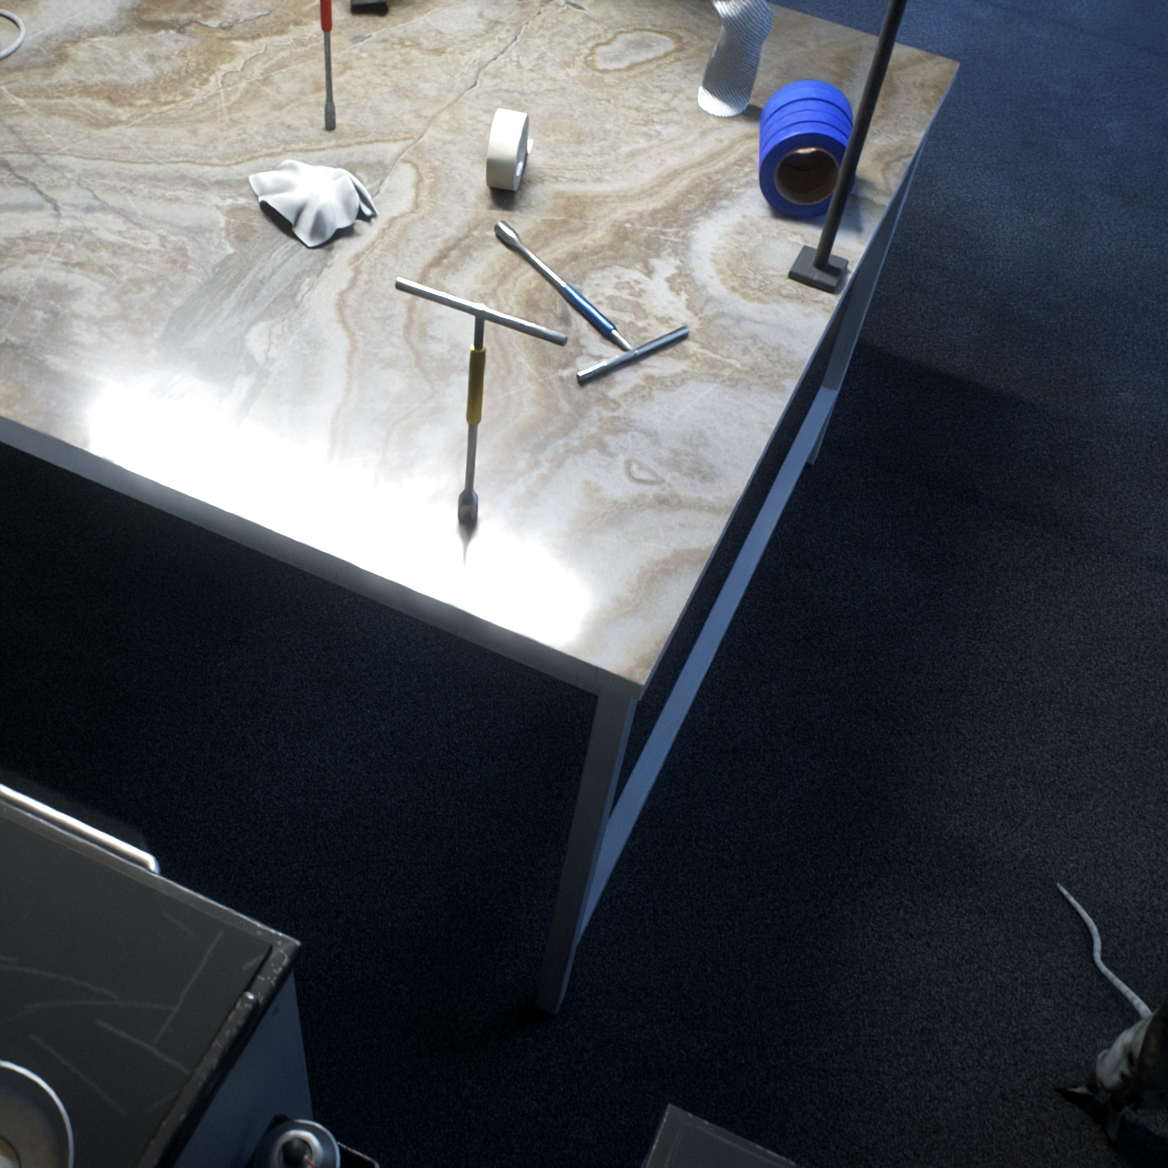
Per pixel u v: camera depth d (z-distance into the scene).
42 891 1.014
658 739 1.988
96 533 2.404
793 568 2.511
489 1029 1.914
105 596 2.320
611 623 1.307
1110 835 2.214
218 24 1.907
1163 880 2.171
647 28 2.014
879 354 2.918
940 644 2.431
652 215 1.725
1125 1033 1.787
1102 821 2.230
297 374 1.481
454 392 1.487
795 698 2.326
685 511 1.409
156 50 1.851
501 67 1.908
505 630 1.295
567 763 2.200
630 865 2.096
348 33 1.926
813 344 1.596
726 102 1.900
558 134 1.818
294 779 2.134
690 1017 1.953
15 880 1.017
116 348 1.479
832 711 2.316
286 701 2.223
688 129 1.856
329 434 1.429
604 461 1.443
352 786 2.136
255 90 1.814
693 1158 1.014
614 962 1.995
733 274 1.665
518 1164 1.804
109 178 1.665
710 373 1.547
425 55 1.909
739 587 2.186
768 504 2.308
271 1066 1.086
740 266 1.676
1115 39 3.894
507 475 1.416
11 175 1.650
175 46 1.862
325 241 1.629
